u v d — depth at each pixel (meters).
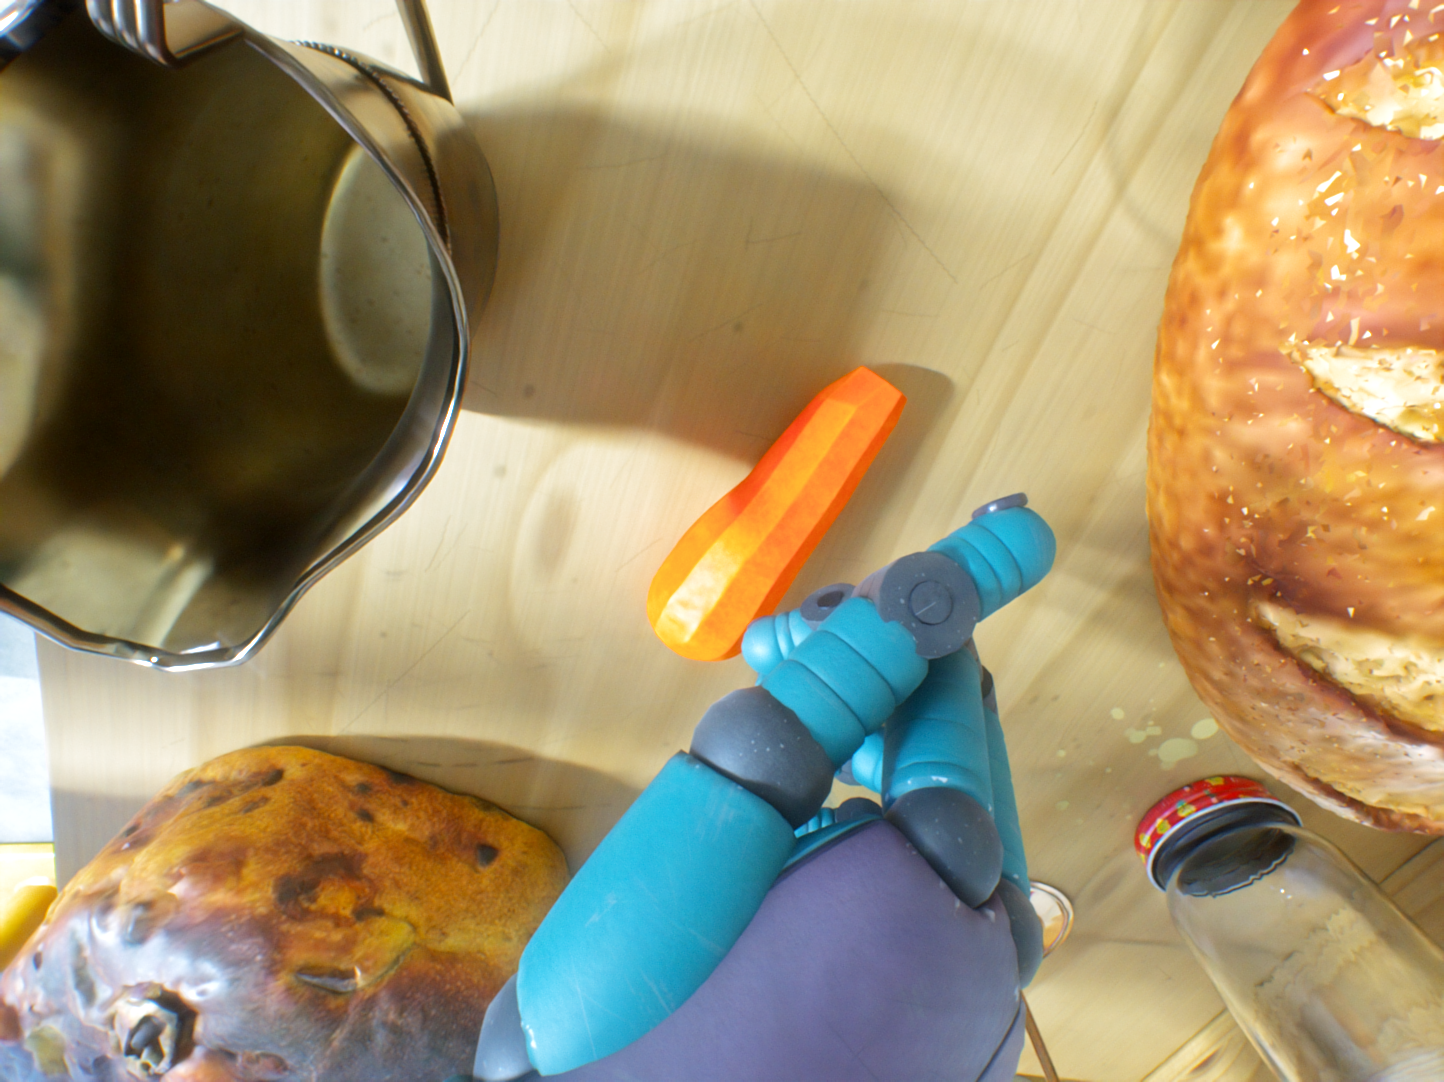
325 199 0.182
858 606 0.109
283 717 0.270
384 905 0.242
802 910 0.087
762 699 0.102
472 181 0.155
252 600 0.133
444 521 0.236
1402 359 0.164
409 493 0.131
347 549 0.129
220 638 0.130
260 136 0.147
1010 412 0.235
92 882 0.222
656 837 0.091
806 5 0.176
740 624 0.219
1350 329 0.165
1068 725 0.311
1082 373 0.230
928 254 0.207
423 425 0.132
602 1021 0.081
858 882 0.088
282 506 0.155
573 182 0.190
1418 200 0.152
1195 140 0.199
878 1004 0.082
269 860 0.229
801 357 0.219
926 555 0.110
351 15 0.169
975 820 0.095
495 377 0.214
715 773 0.096
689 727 0.292
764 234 0.201
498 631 0.260
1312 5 0.161
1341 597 0.199
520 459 0.228
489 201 0.170
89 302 0.125
